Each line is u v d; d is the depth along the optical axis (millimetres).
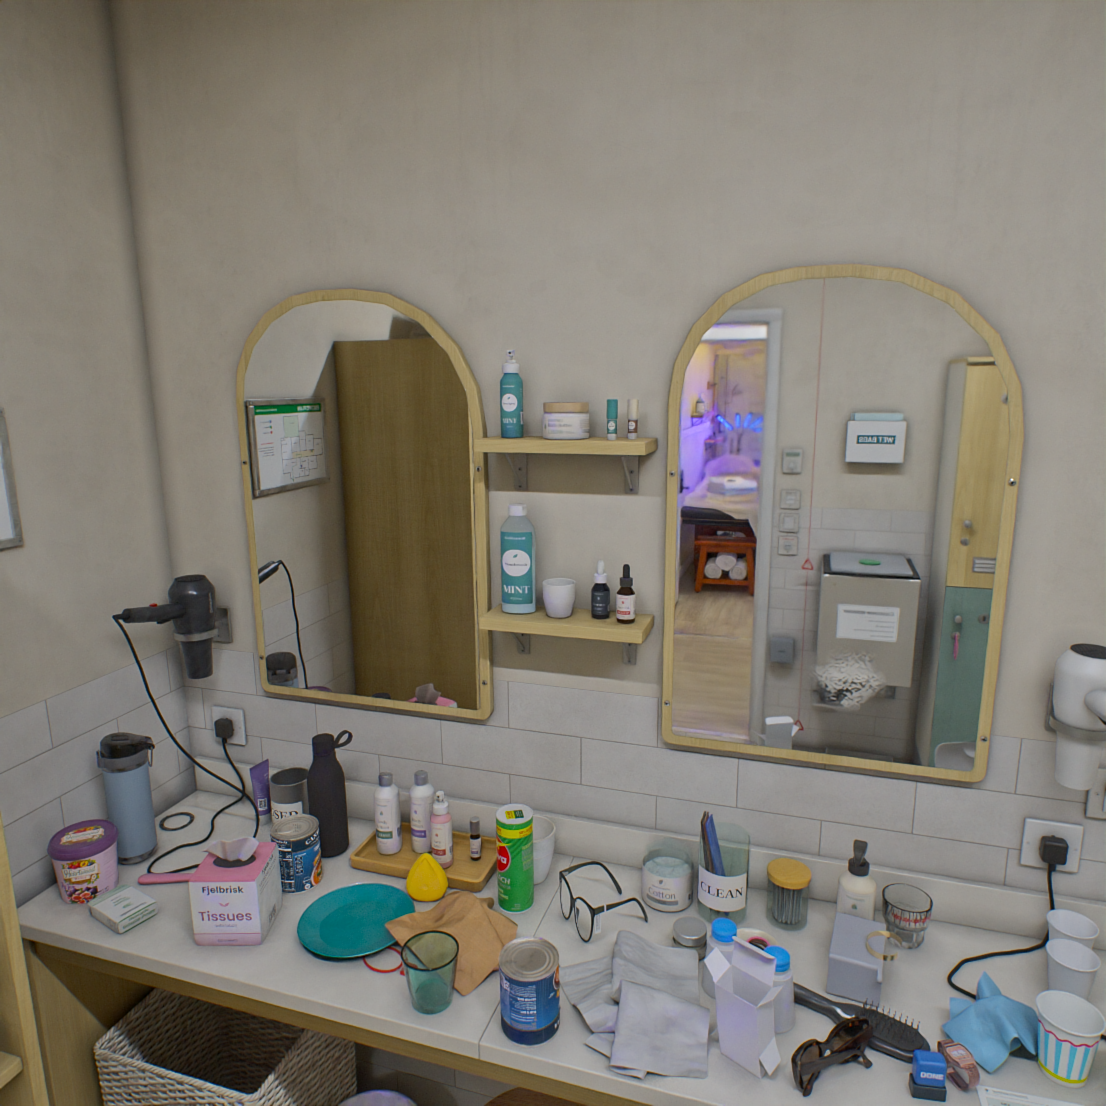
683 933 1308
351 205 1488
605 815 1580
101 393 1592
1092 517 1221
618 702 1523
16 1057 1047
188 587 1653
